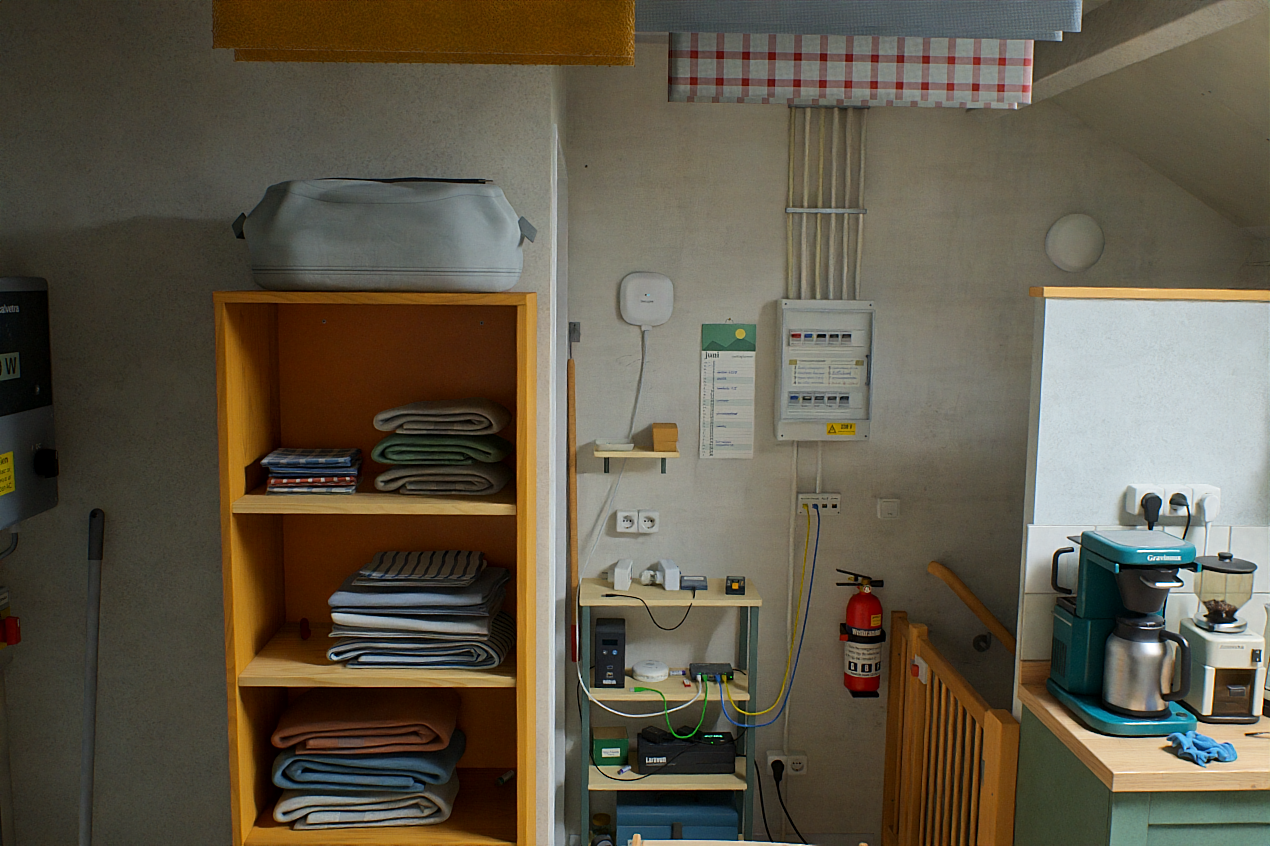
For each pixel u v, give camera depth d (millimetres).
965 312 3404
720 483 3443
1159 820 2103
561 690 3456
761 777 3560
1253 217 3263
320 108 2152
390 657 1995
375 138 2162
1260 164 2907
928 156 3346
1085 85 3092
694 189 3336
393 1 1082
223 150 2156
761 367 3405
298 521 2227
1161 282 3412
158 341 2195
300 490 1970
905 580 3498
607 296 3366
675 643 3499
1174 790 2074
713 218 3348
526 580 1930
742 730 3512
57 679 2269
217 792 2307
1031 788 2481
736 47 1491
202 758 2298
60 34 2121
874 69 1500
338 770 2032
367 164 2168
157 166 2156
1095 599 2332
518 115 2166
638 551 3460
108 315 2186
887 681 3535
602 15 1090
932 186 3357
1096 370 2463
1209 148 3000
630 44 1095
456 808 2117
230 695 1938
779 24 1278
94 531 2205
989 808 2621
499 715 2286
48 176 2151
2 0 2110
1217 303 2453
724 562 3473
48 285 2176
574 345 3380
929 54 1500
